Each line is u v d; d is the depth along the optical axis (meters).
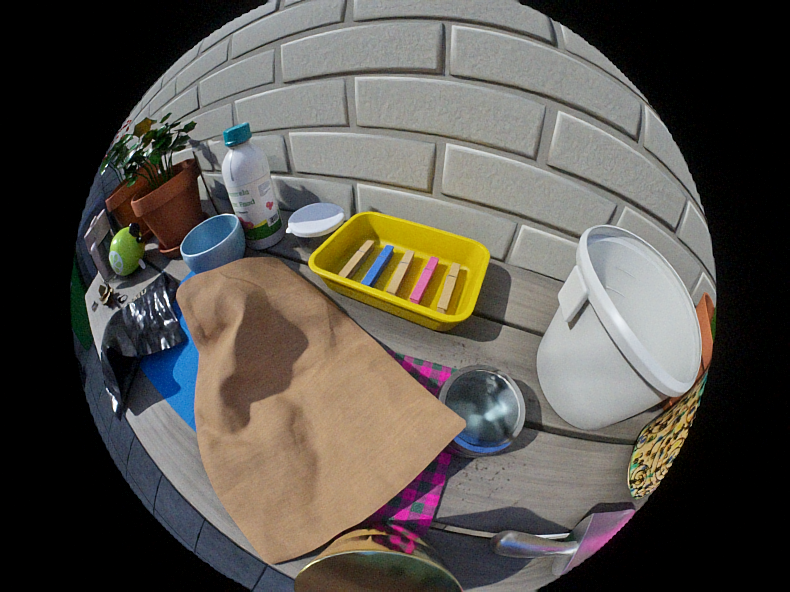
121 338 0.175
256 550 0.111
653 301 0.177
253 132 0.322
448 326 0.241
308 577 0.063
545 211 0.264
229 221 0.302
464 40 0.156
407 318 0.259
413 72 0.206
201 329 0.203
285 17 0.153
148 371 0.207
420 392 0.184
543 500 0.148
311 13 0.151
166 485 0.577
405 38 0.172
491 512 0.148
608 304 0.118
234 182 0.259
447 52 0.176
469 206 0.306
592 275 0.133
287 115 0.285
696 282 0.181
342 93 0.245
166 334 0.226
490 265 0.327
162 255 0.348
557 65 0.136
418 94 0.223
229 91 0.265
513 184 0.259
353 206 0.373
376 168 0.310
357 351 0.229
